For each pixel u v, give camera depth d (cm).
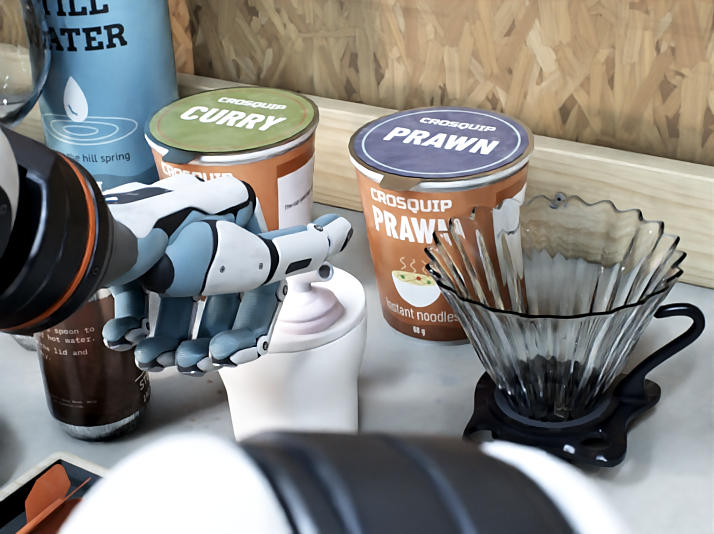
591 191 84.2
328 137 93.0
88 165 88.2
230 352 54.7
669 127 81.9
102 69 85.1
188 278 50.1
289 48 94.1
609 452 66.5
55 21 84.0
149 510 15.2
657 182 81.6
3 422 75.1
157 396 76.5
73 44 84.4
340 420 66.7
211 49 97.7
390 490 15.5
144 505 15.3
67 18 83.7
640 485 67.2
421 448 16.8
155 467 15.8
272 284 57.0
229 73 97.8
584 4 81.4
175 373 78.4
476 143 76.6
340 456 16.0
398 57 89.8
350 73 92.4
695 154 81.8
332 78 93.3
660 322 80.0
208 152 77.8
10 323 44.4
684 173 80.6
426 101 90.2
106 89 85.8
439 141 77.2
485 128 78.4
